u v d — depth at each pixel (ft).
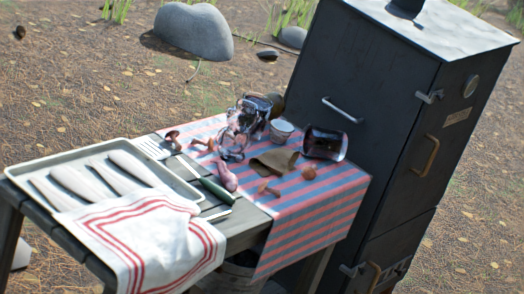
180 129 8.568
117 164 7.712
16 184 7.049
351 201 8.871
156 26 15.940
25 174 7.241
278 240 8.086
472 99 9.726
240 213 7.738
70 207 6.991
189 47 15.738
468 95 9.477
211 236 7.279
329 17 9.307
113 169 7.683
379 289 10.615
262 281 9.060
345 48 9.270
